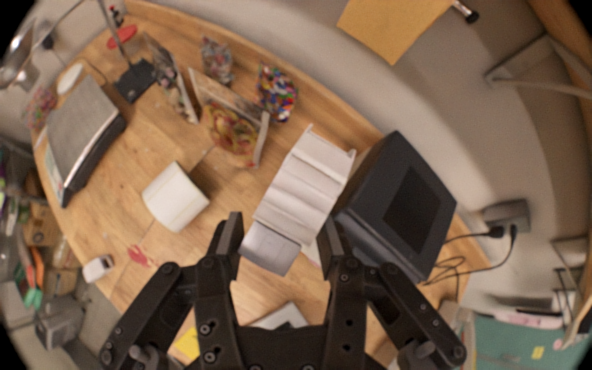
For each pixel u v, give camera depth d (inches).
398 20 4.13
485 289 23.85
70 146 8.14
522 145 6.91
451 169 13.40
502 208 10.98
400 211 9.61
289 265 3.88
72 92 8.37
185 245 12.52
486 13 3.47
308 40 11.86
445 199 10.87
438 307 17.01
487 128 8.48
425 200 10.28
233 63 16.42
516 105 5.76
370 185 9.42
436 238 10.05
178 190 9.85
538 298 12.23
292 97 12.38
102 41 12.28
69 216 9.28
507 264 15.14
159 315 2.01
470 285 27.00
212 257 3.02
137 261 11.10
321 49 12.05
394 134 10.66
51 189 8.58
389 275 2.93
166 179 9.75
